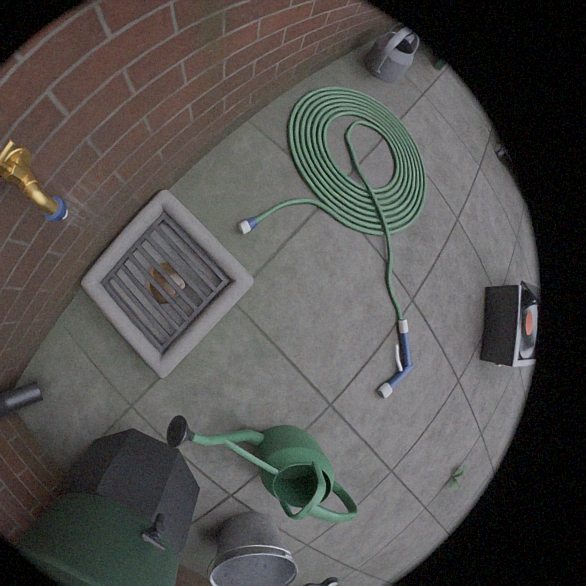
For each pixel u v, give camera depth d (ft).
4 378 2.366
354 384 2.760
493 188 2.783
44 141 1.055
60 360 2.763
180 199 2.776
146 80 1.272
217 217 2.774
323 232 2.774
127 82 1.179
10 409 2.170
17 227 1.327
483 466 2.741
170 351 2.453
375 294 2.768
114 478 1.887
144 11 0.789
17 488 1.900
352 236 2.773
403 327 2.655
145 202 2.585
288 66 2.245
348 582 2.726
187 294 2.650
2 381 2.356
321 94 2.736
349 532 2.740
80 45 0.738
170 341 2.509
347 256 2.772
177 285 2.518
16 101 0.717
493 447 2.744
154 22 0.897
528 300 2.135
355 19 1.920
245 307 2.767
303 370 2.762
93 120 1.234
